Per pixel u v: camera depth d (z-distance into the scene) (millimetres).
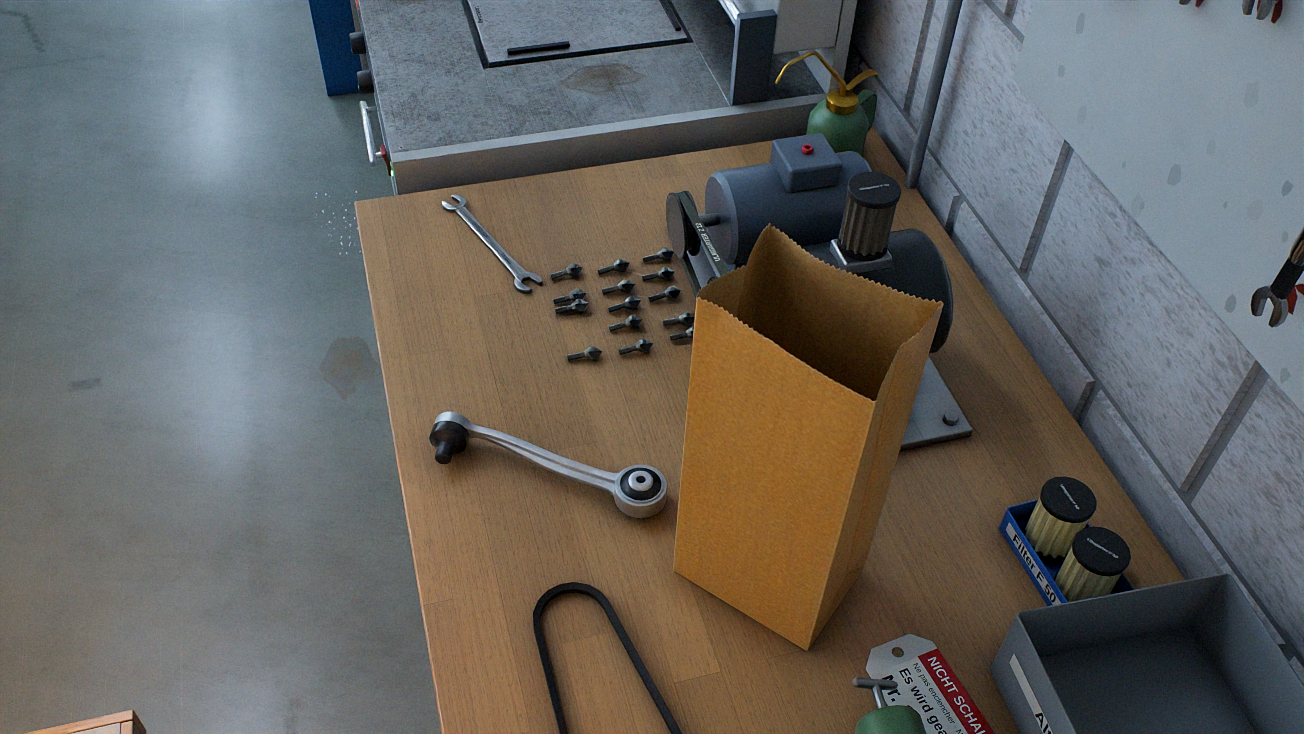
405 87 1596
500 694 998
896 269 1136
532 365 1264
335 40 3015
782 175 1243
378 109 1737
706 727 982
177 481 2235
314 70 3210
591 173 1498
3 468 2246
